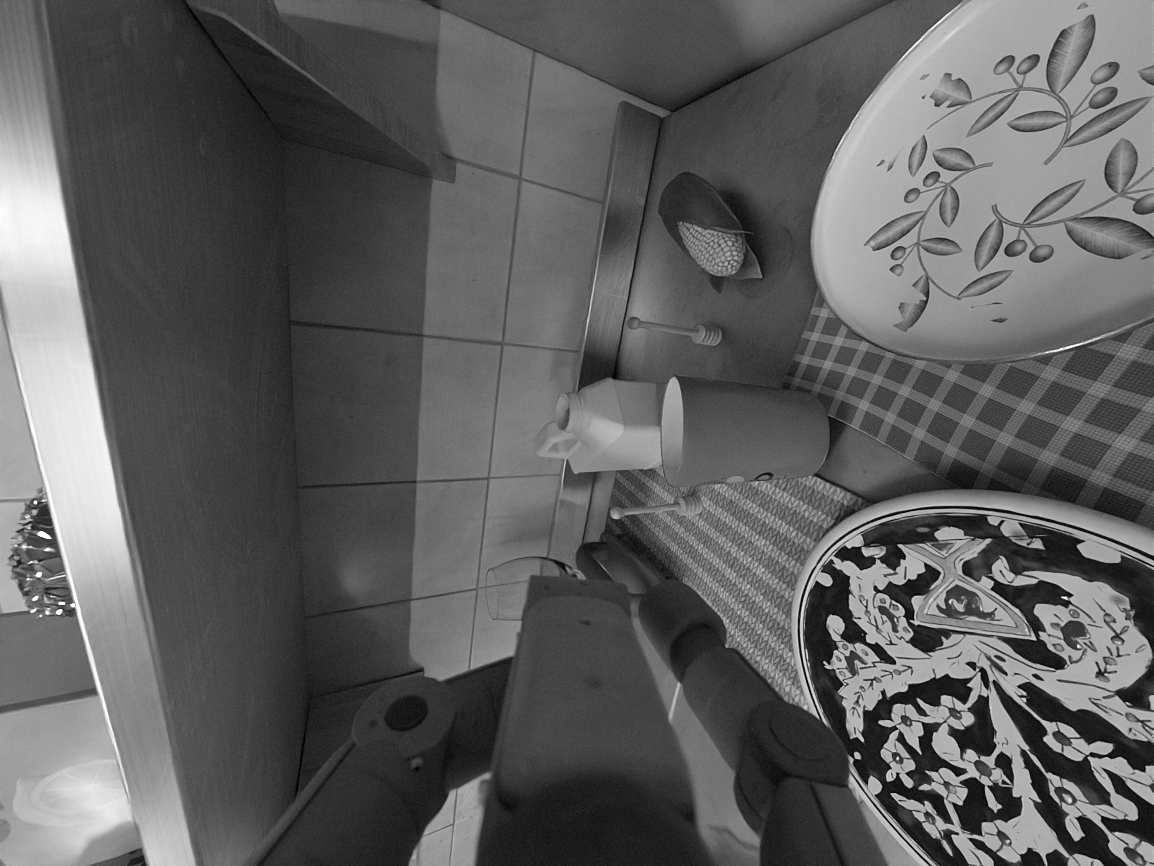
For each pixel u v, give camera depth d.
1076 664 0.191
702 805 0.435
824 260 0.316
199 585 0.213
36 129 0.112
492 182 0.475
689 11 0.350
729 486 0.407
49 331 0.126
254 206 0.298
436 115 0.431
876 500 0.291
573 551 0.698
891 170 0.281
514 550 0.666
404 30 0.397
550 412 0.610
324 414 0.481
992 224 0.234
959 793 0.228
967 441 0.245
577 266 0.553
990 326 0.233
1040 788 0.201
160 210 0.168
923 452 0.264
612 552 0.534
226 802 0.251
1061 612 0.194
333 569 0.547
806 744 0.089
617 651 0.058
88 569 0.150
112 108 0.136
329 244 0.429
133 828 0.240
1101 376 0.198
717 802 0.416
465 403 0.549
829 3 0.315
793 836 0.073
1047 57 0.213
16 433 0.373
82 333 0.129
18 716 0.189
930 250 0.261
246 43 0.210
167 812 0.195
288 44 0.223
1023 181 0.222
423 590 0.617
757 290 0.385
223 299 0.241
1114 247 0.193
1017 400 0.225
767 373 0.374
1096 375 0.200
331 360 0.465
